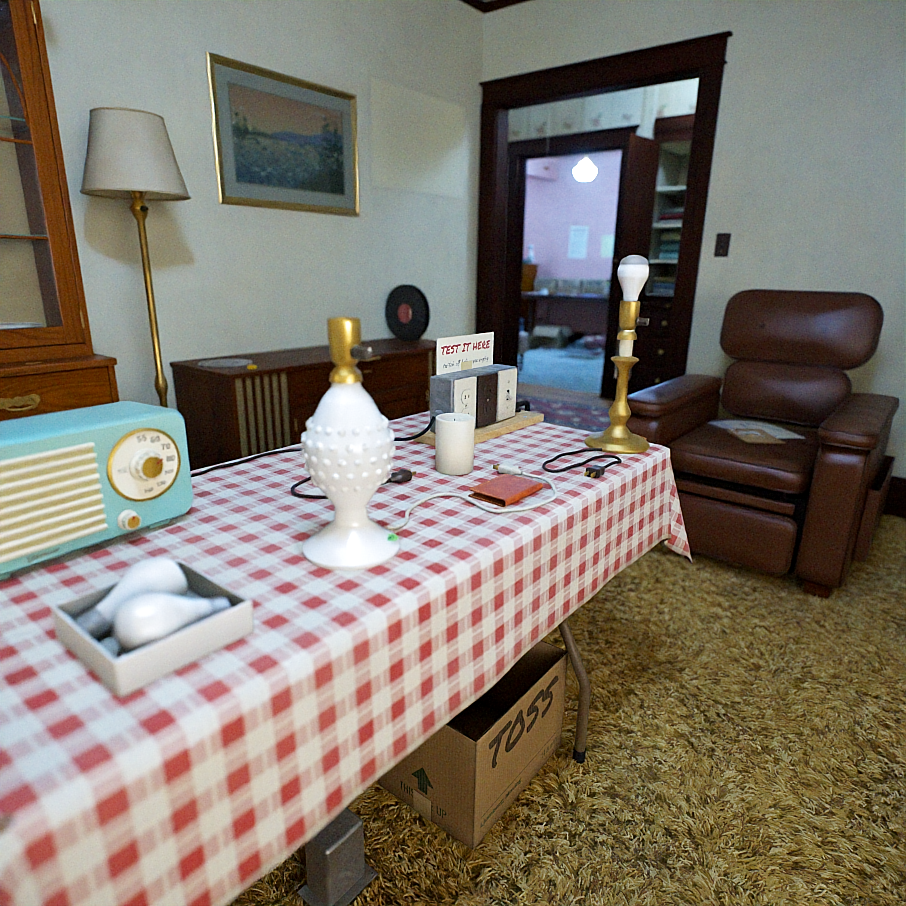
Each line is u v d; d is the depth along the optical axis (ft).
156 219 7.992
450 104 11.762
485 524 2.929
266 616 2.137
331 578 2.403
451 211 12.372
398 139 10.922
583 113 16.521
